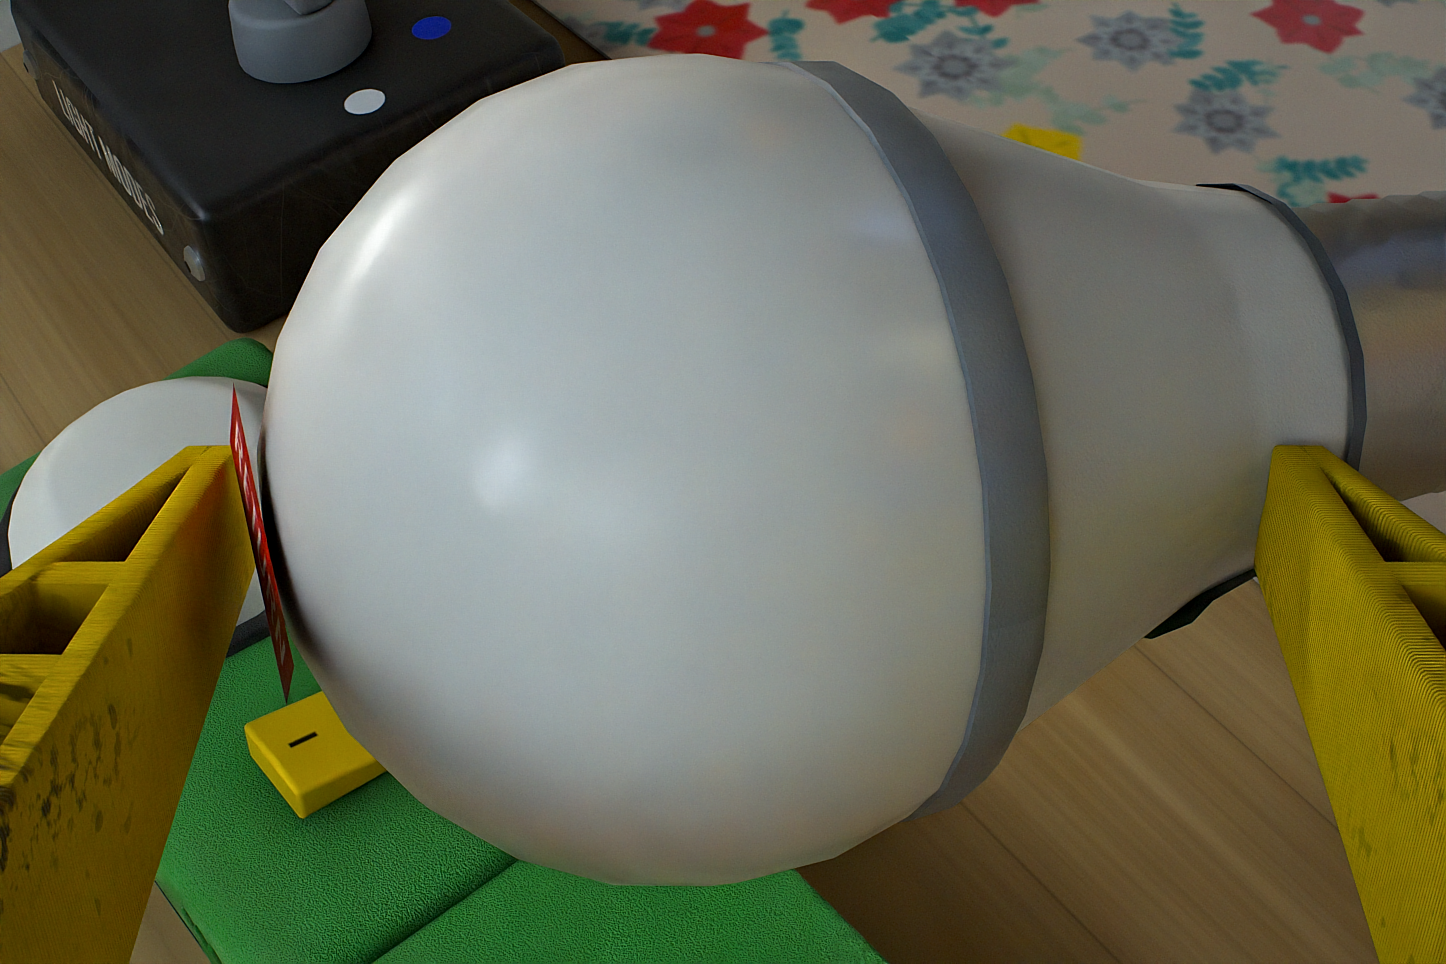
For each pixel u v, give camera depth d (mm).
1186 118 420
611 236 110
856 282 111
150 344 394
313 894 258
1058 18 448
